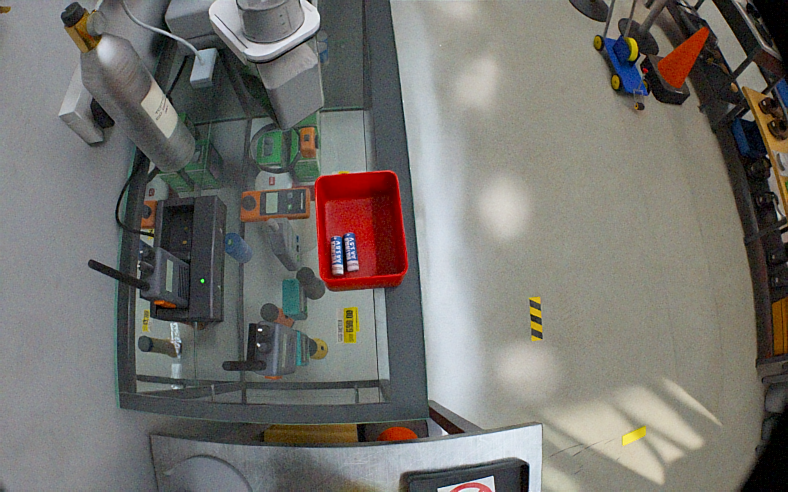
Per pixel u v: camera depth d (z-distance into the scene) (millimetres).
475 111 1772
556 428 1385
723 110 1876
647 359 1451
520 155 1712
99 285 519
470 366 1465
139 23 481
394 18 1938
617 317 1509
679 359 1442
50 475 302
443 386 1445
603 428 1374
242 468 557
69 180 447
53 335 389
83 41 309
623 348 1470
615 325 1499
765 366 1386
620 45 1764
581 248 1594
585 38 1952
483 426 1398
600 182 1683
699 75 1950
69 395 397
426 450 570
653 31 2036
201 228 515
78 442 387
